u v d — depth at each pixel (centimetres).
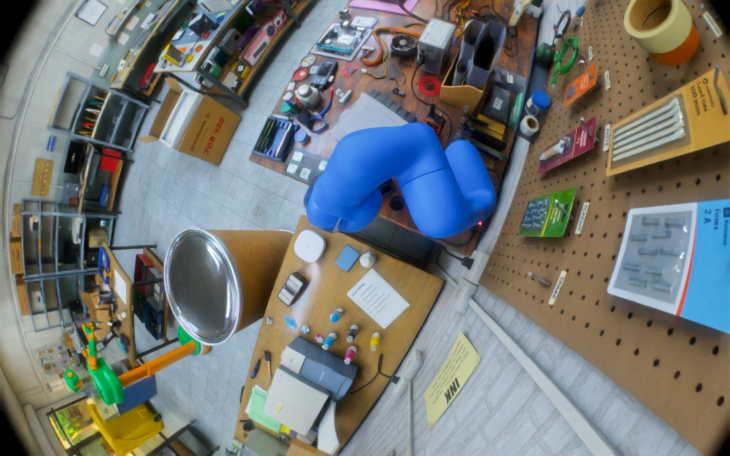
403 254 167.3
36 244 80.9
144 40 128.6
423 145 29.3
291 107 66.6
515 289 35.1
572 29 30.6
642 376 7.2
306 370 84.5
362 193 31.5
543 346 23.9
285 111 76.2
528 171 47.4
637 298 9.8
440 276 106.4
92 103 114.9
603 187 20.2
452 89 62.0
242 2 103.7
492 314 43.0
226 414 195.0
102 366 74.4
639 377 7.4
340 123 72.7
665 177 9.8
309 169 77.0
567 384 16.4
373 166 27.2
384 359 93.1
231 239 99.9
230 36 152.7
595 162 22.7
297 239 93.7
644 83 11.3
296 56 178.8
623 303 12.7
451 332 60.1
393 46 67.9
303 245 93.0
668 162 9.3
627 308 12.0
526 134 48.3
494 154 62.9
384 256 92.9
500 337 34.3
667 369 5.1
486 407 27.7
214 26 105.8
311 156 77.0
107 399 63.0
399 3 66.4
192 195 194.3
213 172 190.1
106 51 102.5
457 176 46.1
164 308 178.7
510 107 68.4
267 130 77.5
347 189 30.5
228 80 152.0
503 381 27.9
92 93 118.5
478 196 42.6
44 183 87.1
